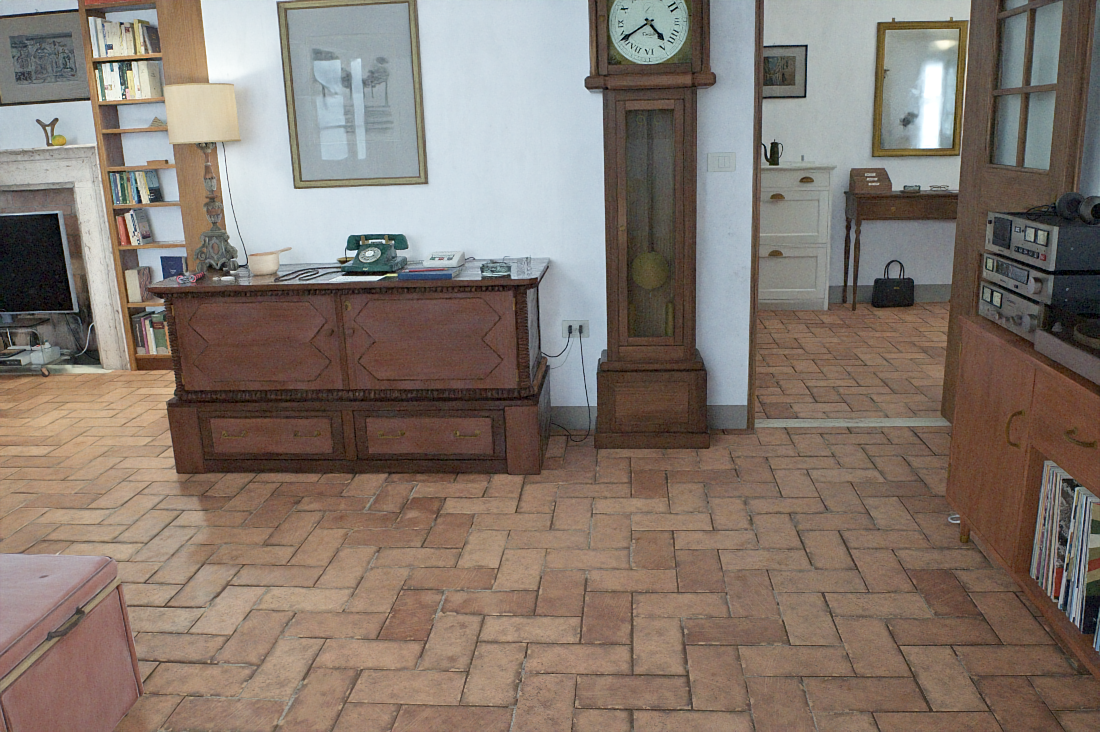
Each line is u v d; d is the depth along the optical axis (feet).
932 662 7.025
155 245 16.409
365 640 7.648
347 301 10.926
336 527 9.919
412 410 11.161
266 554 9.305
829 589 8.231
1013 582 8.194
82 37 15.461
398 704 6.761
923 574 8.425
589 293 12.378
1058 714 6.305
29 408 14.848
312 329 11.052
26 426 13.871
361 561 9.100
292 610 8.178
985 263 8.326
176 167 12.403
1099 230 6.940
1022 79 9.741
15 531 9.996
